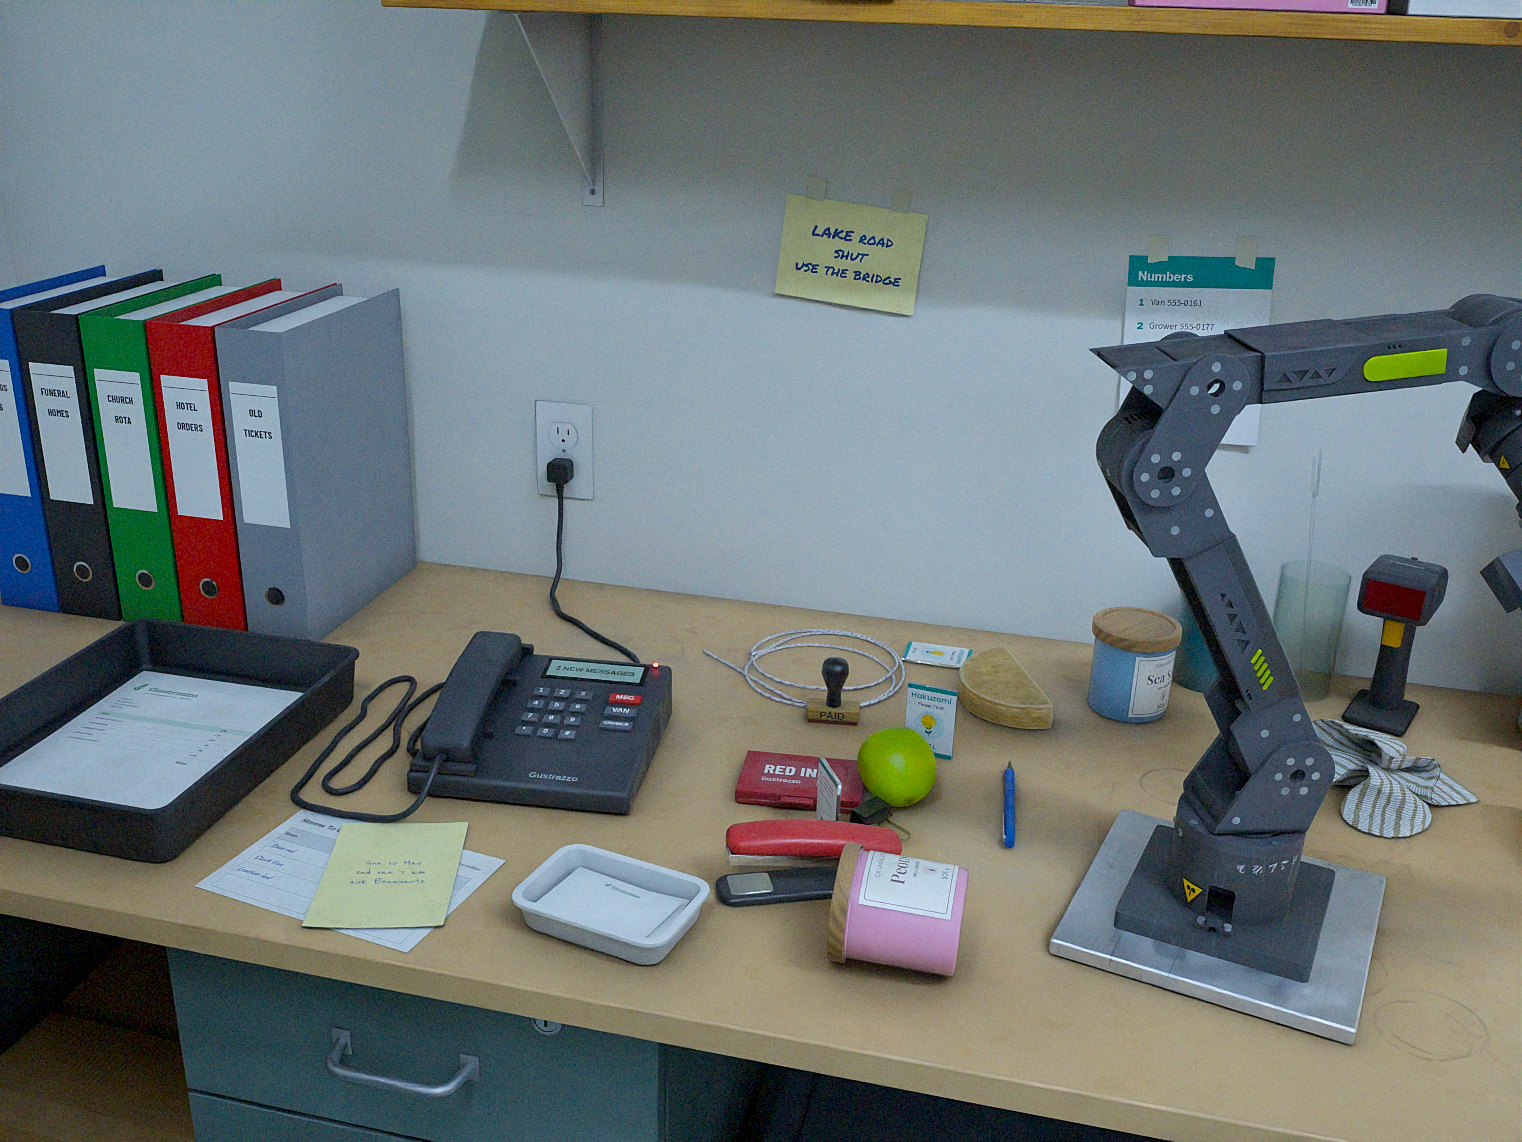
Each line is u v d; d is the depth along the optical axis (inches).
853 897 40.74
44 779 50.14
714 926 43.88
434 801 50.11
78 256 69.66
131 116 66.35
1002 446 61.93
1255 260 56.73
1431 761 51.76
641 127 60.83
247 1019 46.35
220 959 45.69
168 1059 65.16
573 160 62.04
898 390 62.17
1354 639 61.19
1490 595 59.17
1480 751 55.56
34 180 68.77
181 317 59.56
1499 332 37.03
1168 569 62.08
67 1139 60.46
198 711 55.09
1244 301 57.34
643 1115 43.69
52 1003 71.41
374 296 66.60
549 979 41.33
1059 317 59.42
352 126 63.92
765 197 60.61
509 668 53.75
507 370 66.30
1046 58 56.04
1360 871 46.56
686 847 47.87
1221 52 54.47
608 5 49.69
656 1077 43.07
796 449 64.25
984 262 59.37
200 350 57.34
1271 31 45.04
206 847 47.07
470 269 64.98
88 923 44.32
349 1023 45.31
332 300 64.35
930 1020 40.13
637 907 43.61
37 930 69.73
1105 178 57.08
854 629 64.59
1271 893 42.32
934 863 41.70
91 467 60.63
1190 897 43.17
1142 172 56.66
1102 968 42.29
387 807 49.66
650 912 43.39
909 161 58.67
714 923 44.02
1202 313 57.86
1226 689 42.79
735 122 59.80
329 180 65.10
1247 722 40.84
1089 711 57.80
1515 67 52.30
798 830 44.75
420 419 68.29
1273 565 60.91
